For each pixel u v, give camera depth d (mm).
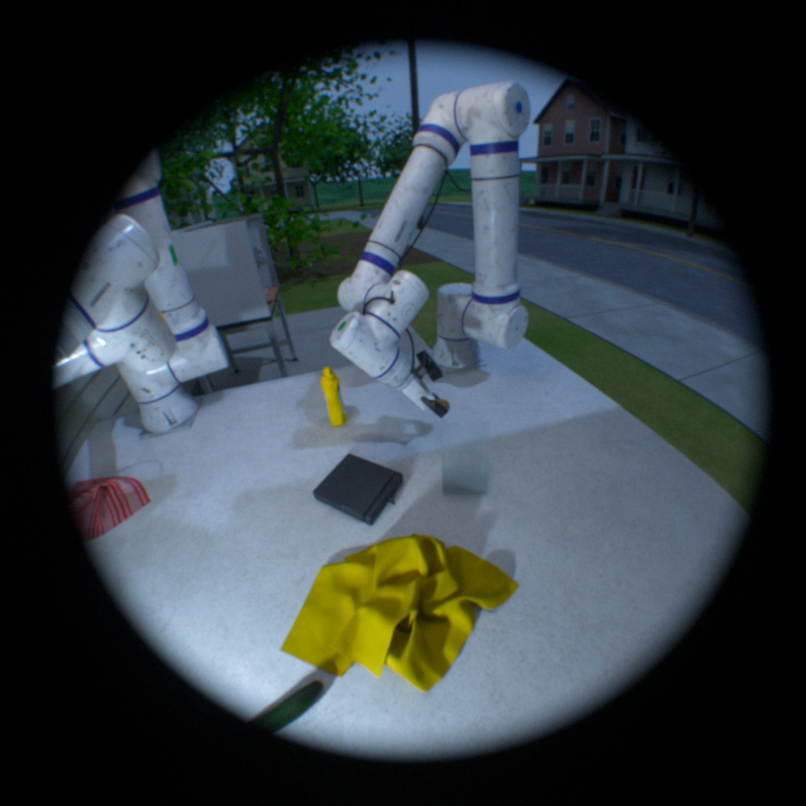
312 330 3734
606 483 757
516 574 595
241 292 1903
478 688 442
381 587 566
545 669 454
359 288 791
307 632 523
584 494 737
